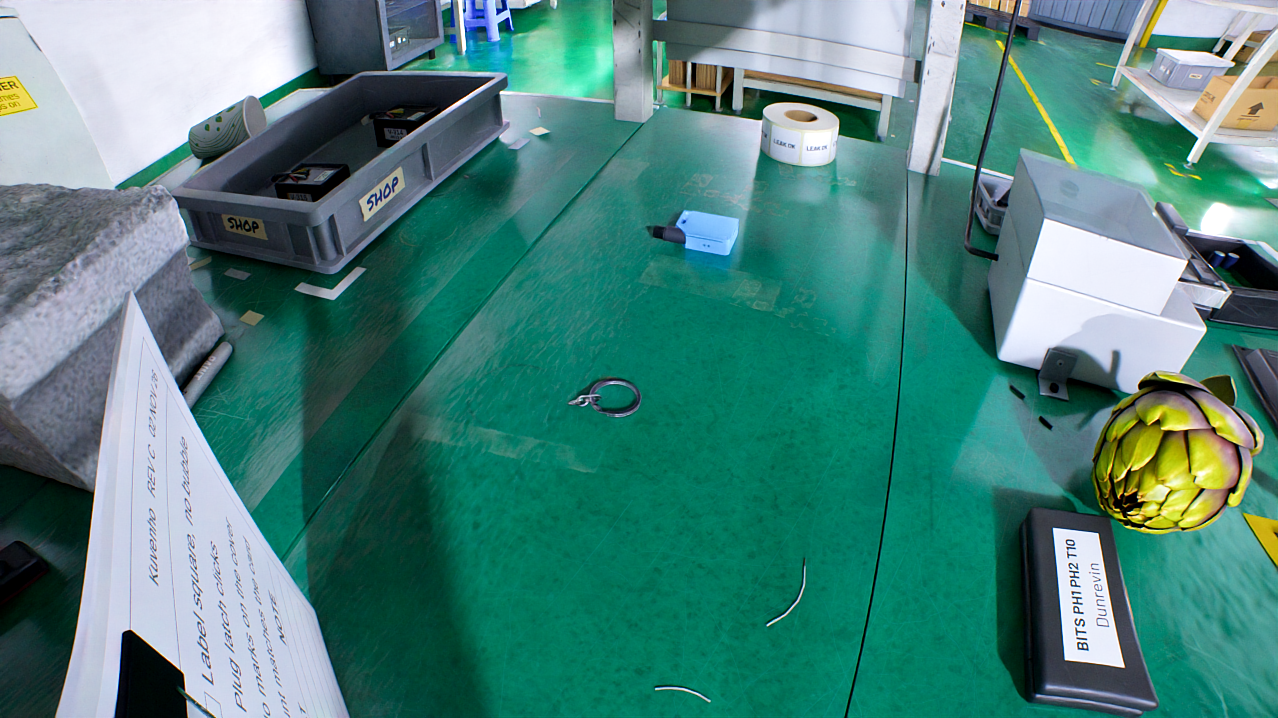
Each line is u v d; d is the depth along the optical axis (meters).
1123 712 0.267
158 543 0.154
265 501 0.399
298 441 0.440
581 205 0.678
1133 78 3.689
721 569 0.369
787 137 0.733
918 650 0.320
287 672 0.226
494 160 0.764
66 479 0.389
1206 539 0.350
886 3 0.673
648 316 0.541
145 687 0.111
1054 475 0.403
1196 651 0.296
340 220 0.584
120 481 0.142
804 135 0.725
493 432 0.450
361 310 0.552
